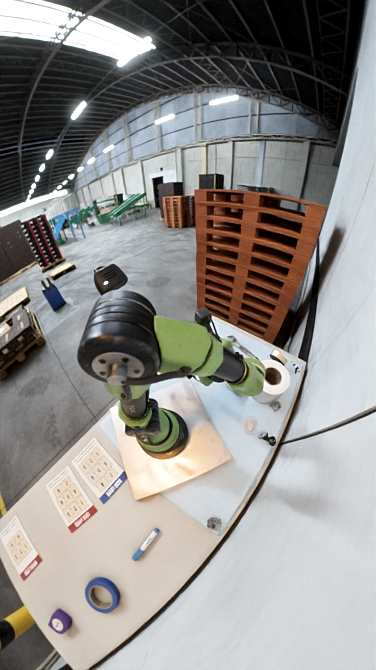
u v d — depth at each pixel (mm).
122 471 436
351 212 702
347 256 652
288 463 364
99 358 99
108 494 375
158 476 423
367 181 434
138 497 371
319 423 347
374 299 307
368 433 167
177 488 407
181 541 285
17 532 196
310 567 76
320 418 357
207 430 531
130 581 180
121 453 469
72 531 262
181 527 317
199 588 160
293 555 113
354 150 709
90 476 409
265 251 1484
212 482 418
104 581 161
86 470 422
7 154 6437
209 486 409
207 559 260
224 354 179
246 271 1552
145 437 284
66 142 10114
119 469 440
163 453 416
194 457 467
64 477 389
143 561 232
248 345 807
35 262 5282
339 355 428
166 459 463
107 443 502
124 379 105
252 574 127
